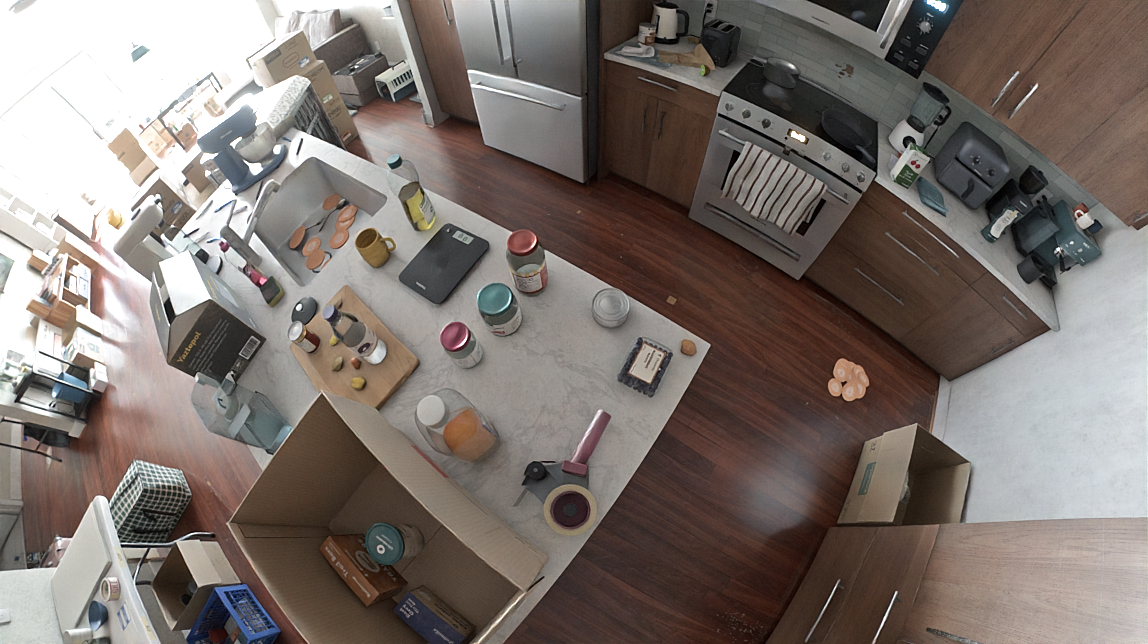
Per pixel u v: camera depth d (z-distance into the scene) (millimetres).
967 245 976
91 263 2588
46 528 1201
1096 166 497
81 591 581
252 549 407
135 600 639
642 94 1631
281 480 495
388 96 2982
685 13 1395
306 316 921
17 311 1422
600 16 1322
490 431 682
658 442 1636
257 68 1793
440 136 2674
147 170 3119
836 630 801
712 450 1602
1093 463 471
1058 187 763
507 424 794
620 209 2223
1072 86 437
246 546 400
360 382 807
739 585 1313
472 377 842
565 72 1574
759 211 1626
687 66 1447
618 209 2223
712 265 2027
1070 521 300
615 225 2169
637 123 1808
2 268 1327
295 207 1379
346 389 816
